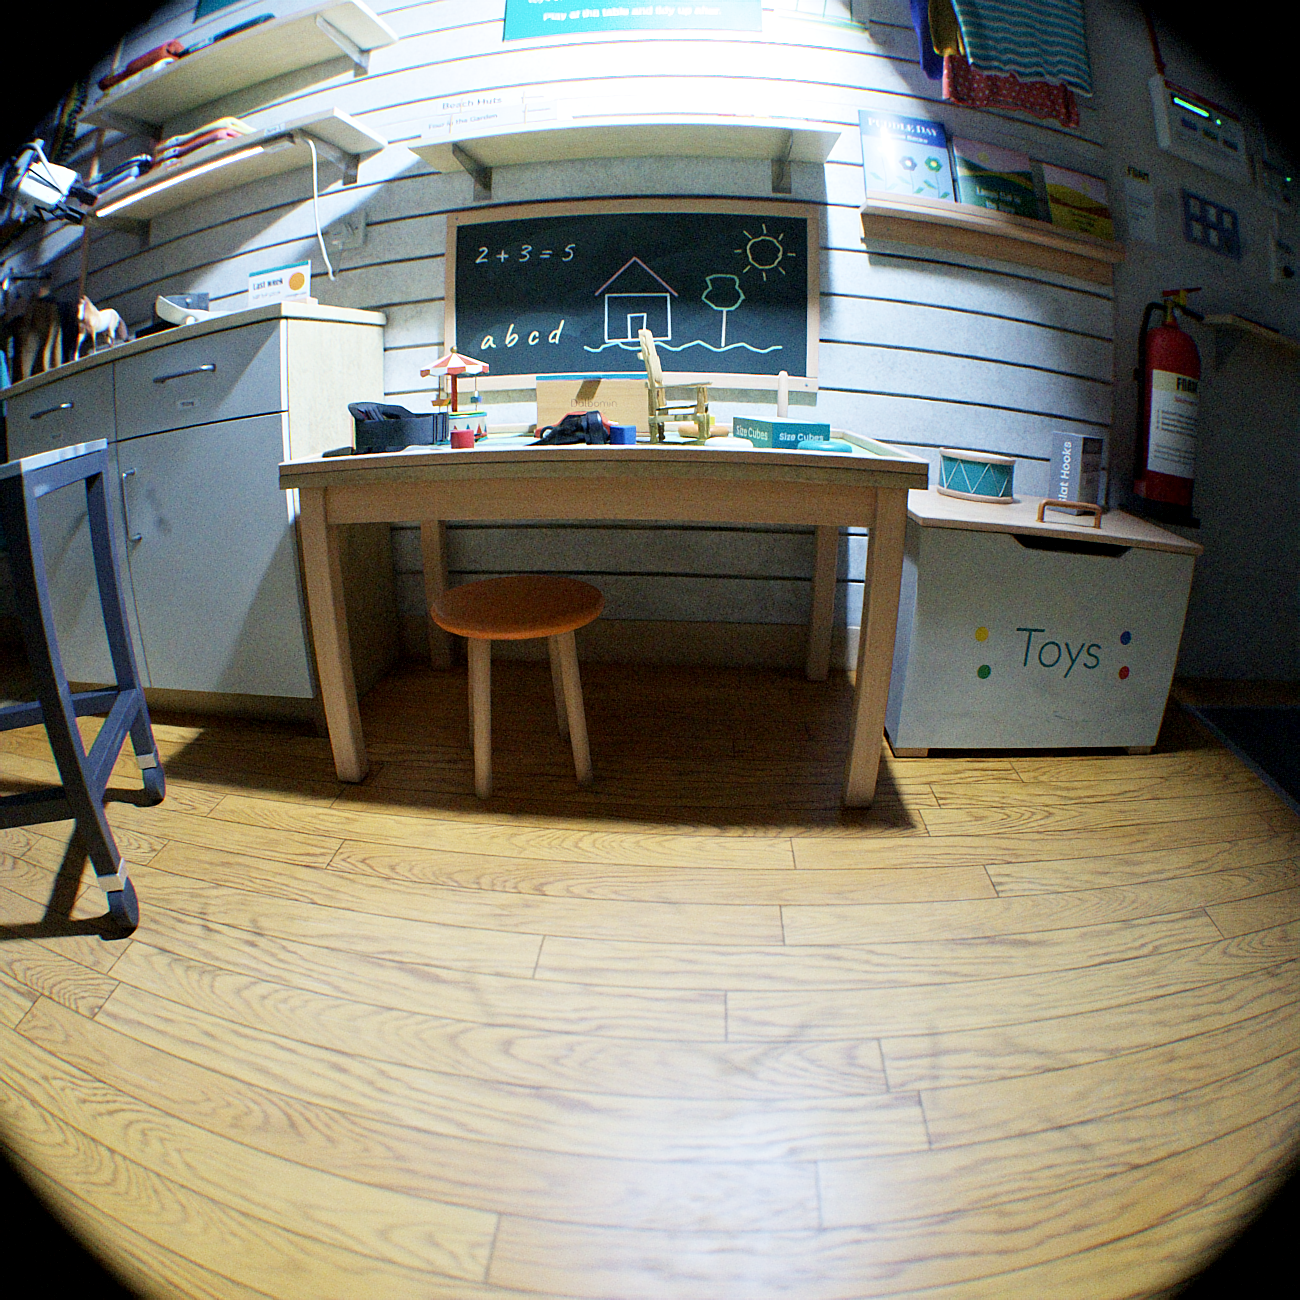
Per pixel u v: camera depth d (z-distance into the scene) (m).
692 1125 0.583
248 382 1.044
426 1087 0.608
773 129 1.053
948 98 1.019
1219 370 1.300
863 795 1.090
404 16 1.116
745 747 1.289
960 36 0.923
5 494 0.530
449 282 1.360
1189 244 1.194
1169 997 0.649
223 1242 0.386
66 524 1.149
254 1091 0.560
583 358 1.414
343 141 1.157
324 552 1.005
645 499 0.965
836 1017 0.708
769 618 1.597
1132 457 1.412
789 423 1.067
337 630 1.053
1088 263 1.238
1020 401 1.384
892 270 1.311
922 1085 0.607
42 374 1.020
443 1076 0.624
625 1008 0.729
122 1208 0.375
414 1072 0.624
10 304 1.355
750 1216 0.485
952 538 1.102
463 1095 0.604
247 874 0.892
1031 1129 0.530
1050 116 1.011
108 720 0.855
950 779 1.172
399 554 1.594
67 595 1.207
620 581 1.588
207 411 1.063
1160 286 1.251
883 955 0.795
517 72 1.185
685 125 1.057
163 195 1.156
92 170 1.137
